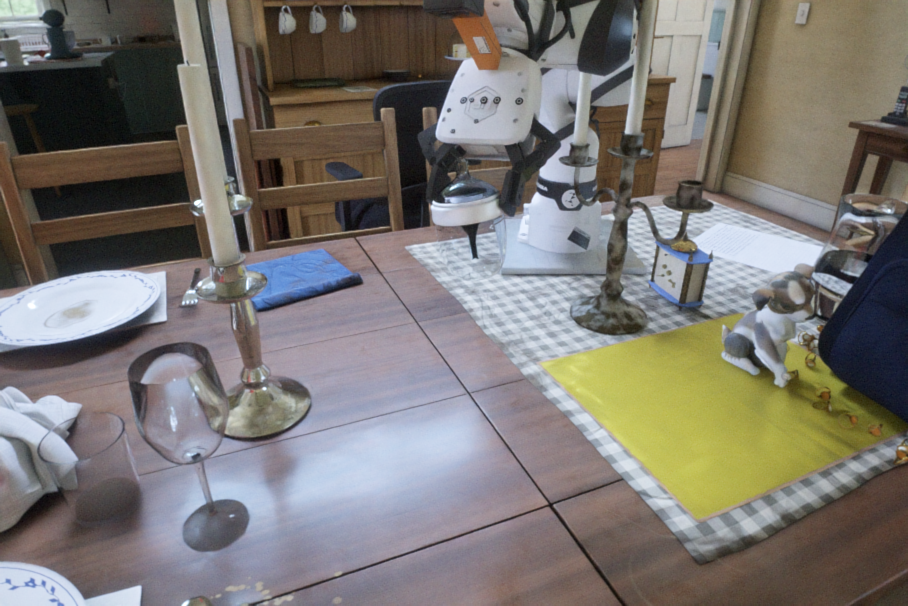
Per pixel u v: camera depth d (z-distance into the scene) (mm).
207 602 480
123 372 806
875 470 630
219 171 473
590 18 659
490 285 1055
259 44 2505
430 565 529
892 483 614
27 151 4360
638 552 540
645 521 573
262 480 623
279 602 493
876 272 727
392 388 775
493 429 700
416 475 631
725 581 511
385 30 2826
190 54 530
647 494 604
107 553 536
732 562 529
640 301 1000
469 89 605
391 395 761
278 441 681
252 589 505
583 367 816
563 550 543
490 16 571
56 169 1278
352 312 965
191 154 1373
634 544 549
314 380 791
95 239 3371
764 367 814
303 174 2540
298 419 709
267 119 2676
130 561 528
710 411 727
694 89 5375
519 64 589
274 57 2687
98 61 4044
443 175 625
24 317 917
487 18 547
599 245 1190
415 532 562
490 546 548
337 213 2375
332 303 994
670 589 505
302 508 589
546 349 860
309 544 549
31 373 802
